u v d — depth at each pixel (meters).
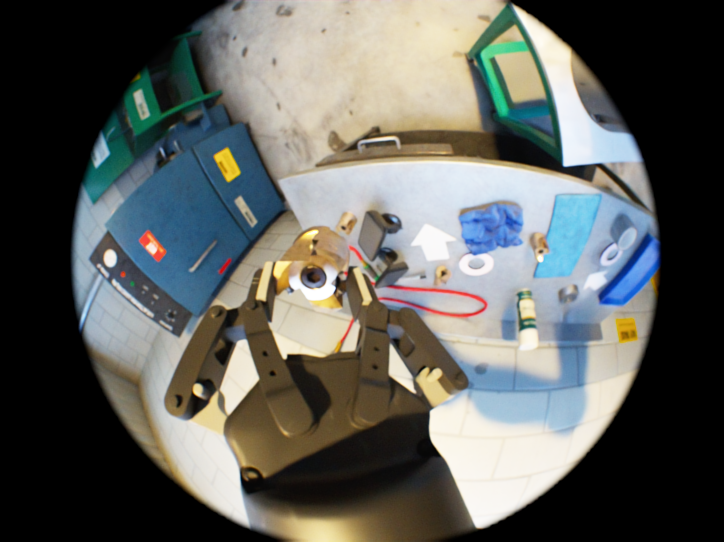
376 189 0.430
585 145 0.163
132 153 0.557
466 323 0.723
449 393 0.069
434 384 0.074
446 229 0.448
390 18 0.410
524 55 0.228
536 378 0.457
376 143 0.934
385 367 0.067
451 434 0.444
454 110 0.781
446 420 0.490
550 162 0.583
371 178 0.410
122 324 0.676
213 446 0.432
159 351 0.937
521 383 0.476
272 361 0.057
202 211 0.995
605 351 0.309
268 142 1.321
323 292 0.121
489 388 0.521
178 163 0.719
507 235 0.343
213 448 0.422
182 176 0.779
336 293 0.124
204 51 0.483
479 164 0.295
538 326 0.584
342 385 0.062
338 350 0.763
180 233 0.853
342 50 0.639
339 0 0.316
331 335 0.864
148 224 0.611
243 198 1.335
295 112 1.058
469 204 0.370
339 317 0.927
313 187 0.484
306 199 0.527
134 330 0.816
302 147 1.299
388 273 0.497
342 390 0.060
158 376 0.740
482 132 0.673
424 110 0.849
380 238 0.405
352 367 0.070
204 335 0.057
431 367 0.080
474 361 0.620
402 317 0.101
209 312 0.067
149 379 0.705
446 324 0.748
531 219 0.321
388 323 0.101
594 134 0.125
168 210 0.738
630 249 0.155
